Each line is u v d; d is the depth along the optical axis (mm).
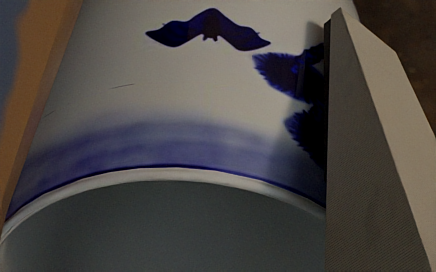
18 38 103
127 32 159
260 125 147
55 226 188
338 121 142
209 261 200
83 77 156
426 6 224
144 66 152
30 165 151
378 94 142
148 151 142
